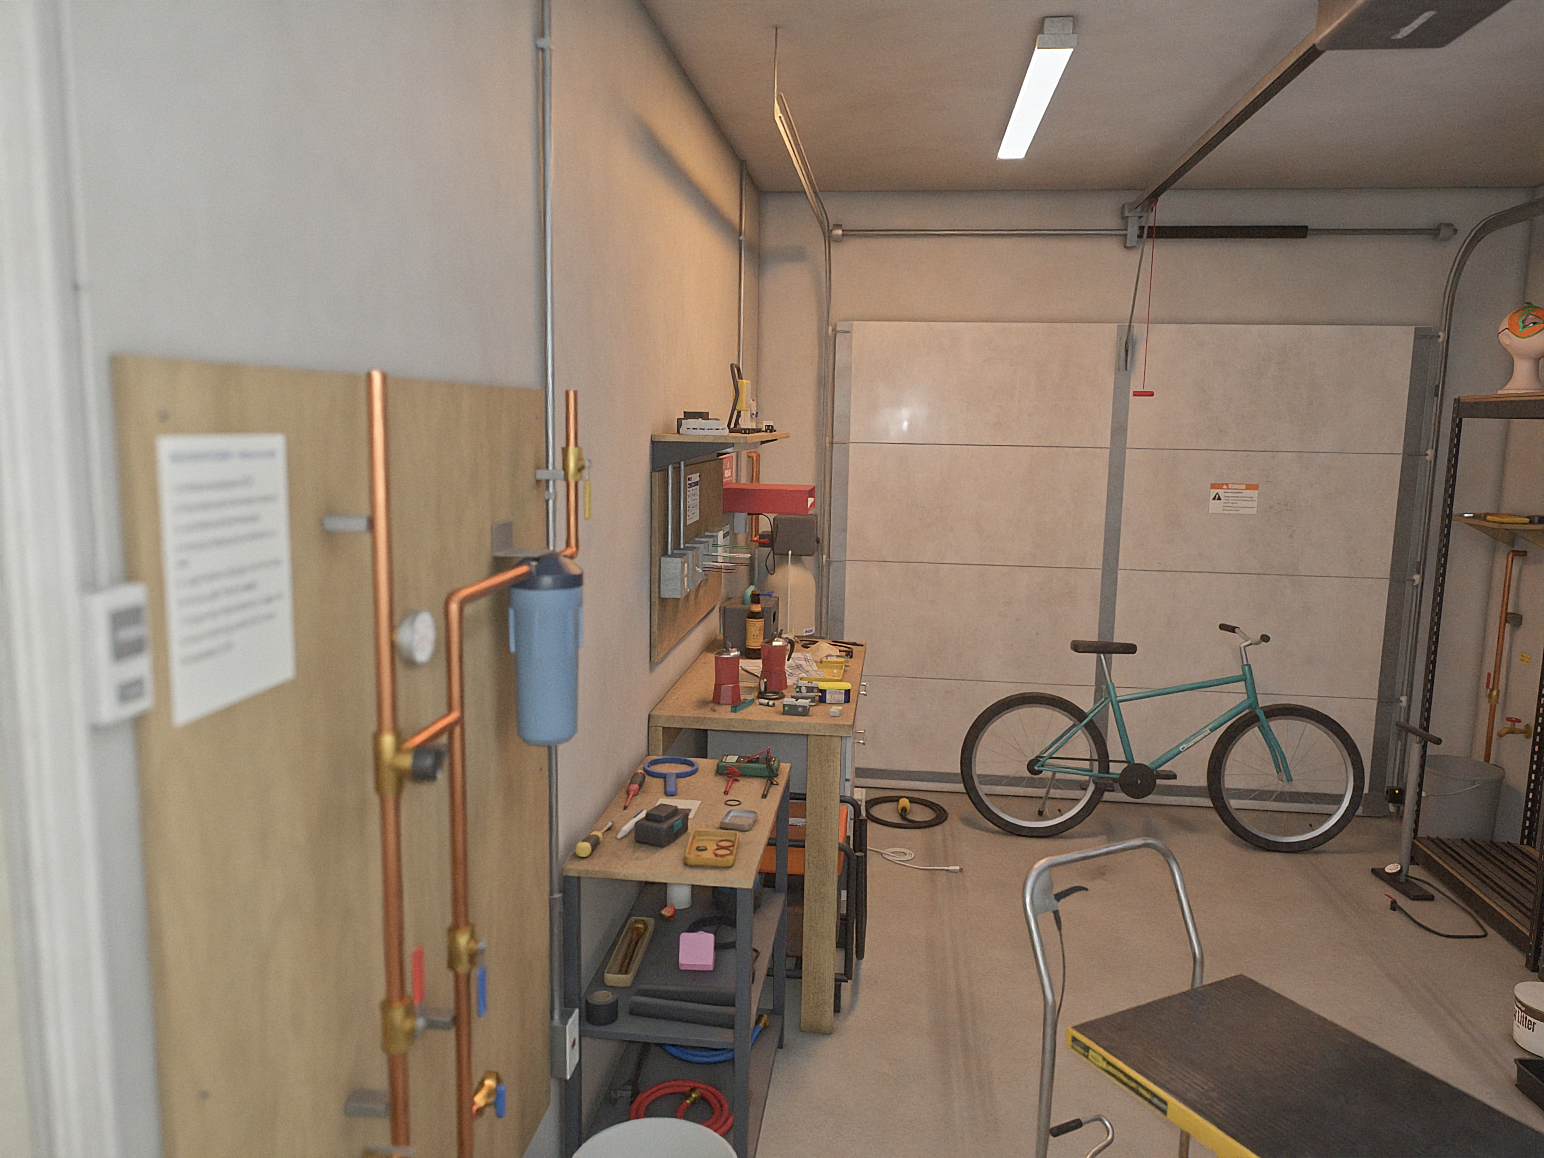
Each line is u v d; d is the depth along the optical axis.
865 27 2.831
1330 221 4.650
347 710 1.325
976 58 3.056
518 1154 2.018
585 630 2.396
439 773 1.296
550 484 2.072
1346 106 3.445
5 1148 0.852
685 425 2.974
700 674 3.513
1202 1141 1.730
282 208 1.182
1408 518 4.732
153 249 0.983
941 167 4.373
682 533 3.234
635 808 2.587
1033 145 4.001
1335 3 2.155
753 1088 2.685
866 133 3.877
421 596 1.520
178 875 1.020
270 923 1.176
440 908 1.624
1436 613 4.291
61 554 0.865
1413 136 3.782
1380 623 4.809
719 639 4.073
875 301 4.926
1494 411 3.893
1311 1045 1.944
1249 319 4.744
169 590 0.992
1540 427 4.440
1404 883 4.165
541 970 2.115
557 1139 2.324
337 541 1.287
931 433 4.928
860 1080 2.895
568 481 1.977
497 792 1.843
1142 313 4.794
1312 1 2.604
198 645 1.037
